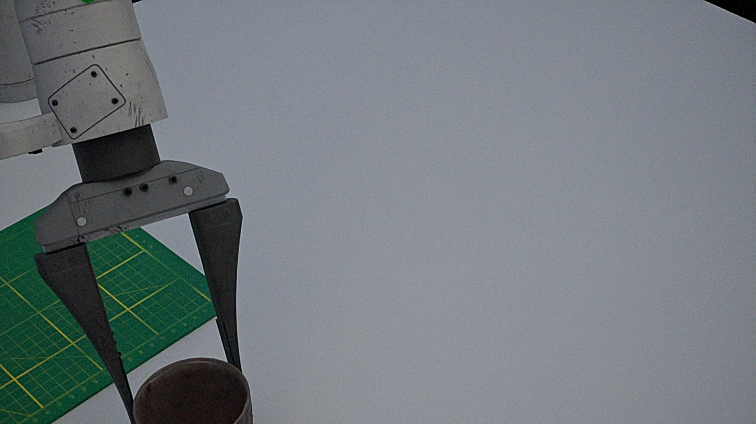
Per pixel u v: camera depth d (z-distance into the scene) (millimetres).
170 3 1296
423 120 1084
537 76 1131
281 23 1245
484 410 802
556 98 1099
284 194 1008
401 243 947
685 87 1099
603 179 996
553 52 1164
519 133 1058
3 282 935
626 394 805
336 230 965
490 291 895
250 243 959
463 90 1120
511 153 1034
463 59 1164
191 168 737
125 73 702
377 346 857
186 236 972
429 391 819
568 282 898
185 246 961
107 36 697
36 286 929
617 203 970
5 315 904
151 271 934
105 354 732
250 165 1045
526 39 1187
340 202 994
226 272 754
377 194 1000
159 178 729
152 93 717
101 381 842
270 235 966
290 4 1277
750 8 2765
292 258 941
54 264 713
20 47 1120
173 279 925
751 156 1009
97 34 694
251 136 1081
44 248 721
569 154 1028
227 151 1065
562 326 861
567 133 1053
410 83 1135
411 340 859
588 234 941
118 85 698
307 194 1006
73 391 836
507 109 1089
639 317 863
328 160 1044
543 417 794
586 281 897
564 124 1064
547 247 932
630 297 880
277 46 1207
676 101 1082
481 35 1199
